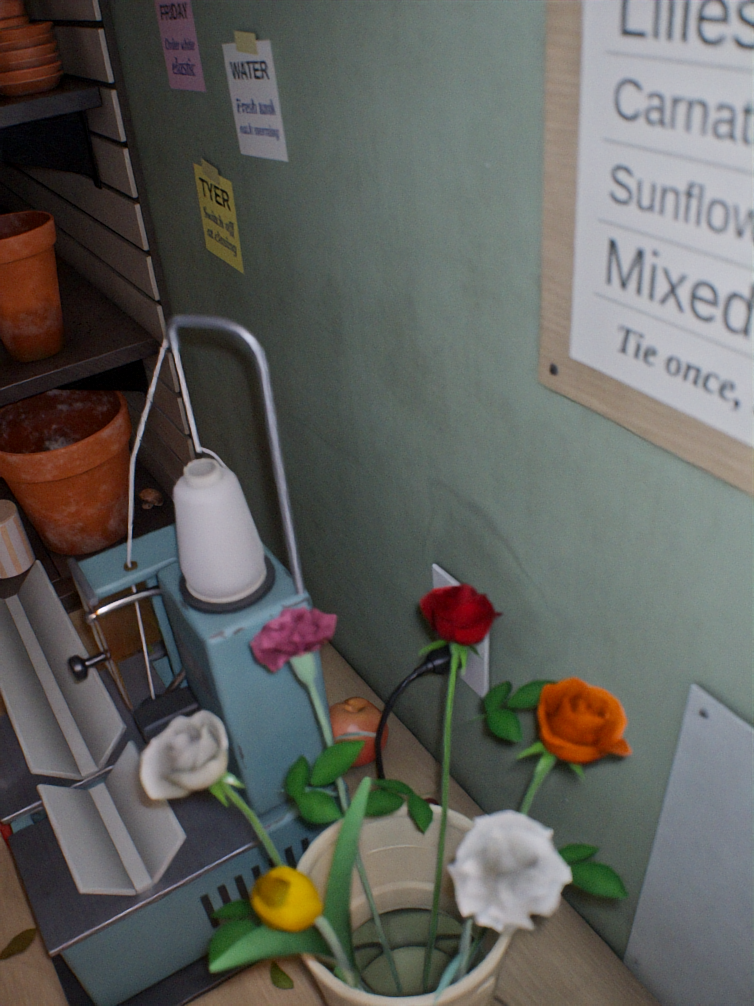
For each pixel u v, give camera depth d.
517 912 0.413
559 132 0.466
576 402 0.559
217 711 0.722
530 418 0.608
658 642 0.579
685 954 0.686
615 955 0.801
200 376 1.245
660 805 0.649
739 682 0.524
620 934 0.786
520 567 0.696
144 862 0.736
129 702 0.906
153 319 1.274
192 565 0.657
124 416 1.423
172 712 0.784
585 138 0.451
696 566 0.519
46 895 0.723
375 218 0.680
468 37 0.507
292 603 0.680
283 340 0.933
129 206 1.167
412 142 0.598
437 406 0.711
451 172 0.575
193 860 0.745
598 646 0.643
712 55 0.366
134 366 1.425
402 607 0.933
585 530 0.603
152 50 0.939
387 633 1.000
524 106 0.491
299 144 0.737
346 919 0.535
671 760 0.616
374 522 0.911
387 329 0.732
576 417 0.565
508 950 0.815
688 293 0.435
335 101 0.661
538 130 0.490
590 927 0.827
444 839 0.683
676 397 0.470
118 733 0.821
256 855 0.785
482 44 0.499
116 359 1.280
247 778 0.750
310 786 0.805
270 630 0.589
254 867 0.792
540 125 0.487
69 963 0.716
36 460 1.333
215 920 0.799
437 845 0.704
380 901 0.748
